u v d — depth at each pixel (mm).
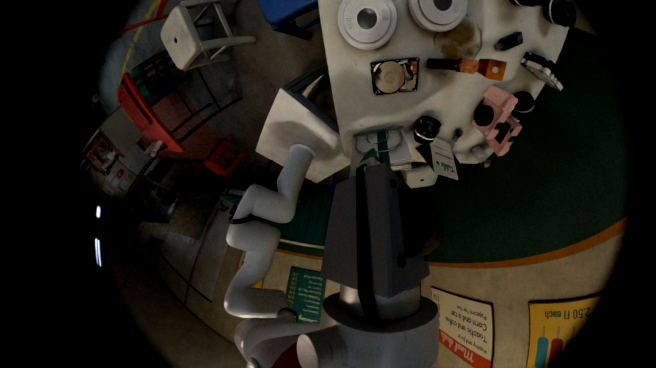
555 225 196
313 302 1087
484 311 360
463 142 340
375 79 227
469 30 127
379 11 123
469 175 785
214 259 1194
